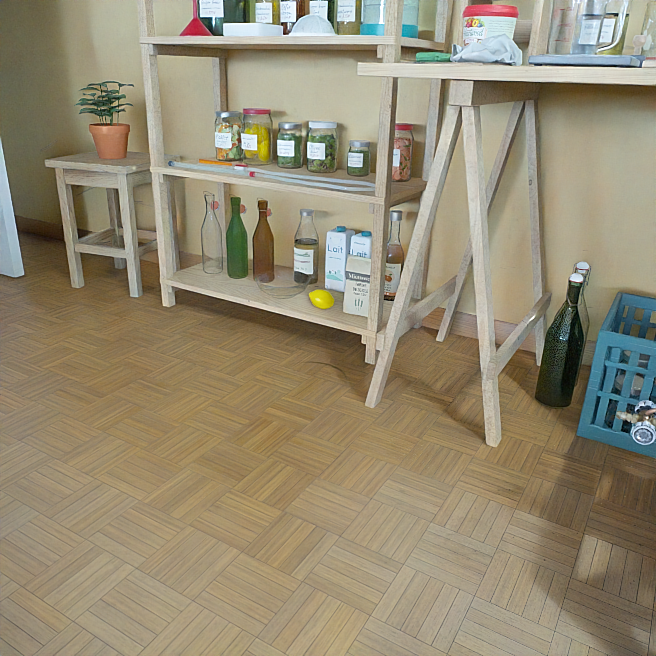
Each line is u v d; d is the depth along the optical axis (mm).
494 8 1211
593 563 1007
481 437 1348
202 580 952
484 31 1232
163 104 2210
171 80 2155
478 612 909
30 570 962
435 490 1172
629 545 1047
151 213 2423
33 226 2838
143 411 1413
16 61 2548
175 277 2005
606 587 960
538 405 1485
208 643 848
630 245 1558
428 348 1777
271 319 1952
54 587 932
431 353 1746
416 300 1861
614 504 1147
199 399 1471
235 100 2042
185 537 1038
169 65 2139
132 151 2367
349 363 1672
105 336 1798
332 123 1769
